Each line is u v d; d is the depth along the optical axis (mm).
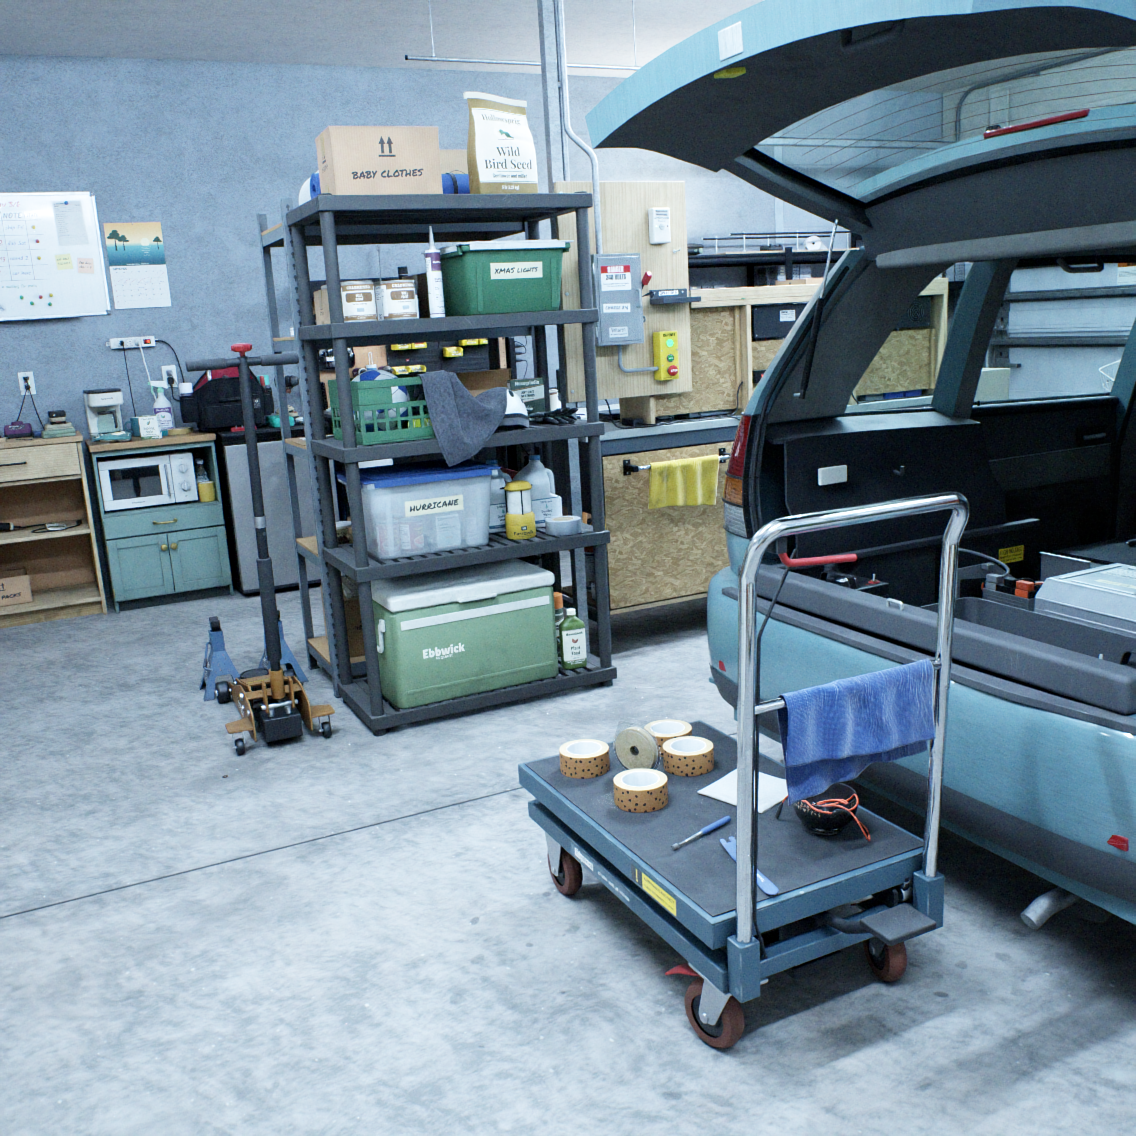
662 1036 2000
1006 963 2151
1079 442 3489
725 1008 1908
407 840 2839
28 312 5472
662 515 4283
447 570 3909
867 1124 1749
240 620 5197
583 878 2590
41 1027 2132
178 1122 1848
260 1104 1881
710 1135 1748
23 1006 2205
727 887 1919
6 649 4933
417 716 3623
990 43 1760
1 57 5235
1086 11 1477
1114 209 2096
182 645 4823
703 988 1932
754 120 2322
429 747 3466
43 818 3103
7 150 5316
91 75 5417
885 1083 1840
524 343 6685
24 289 5446
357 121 6021
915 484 3023
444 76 6186
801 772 1792
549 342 6756
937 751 1904
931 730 1868
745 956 1798
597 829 2177
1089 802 1826
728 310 4320
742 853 1757
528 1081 1901
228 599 5639
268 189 5881
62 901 2622
